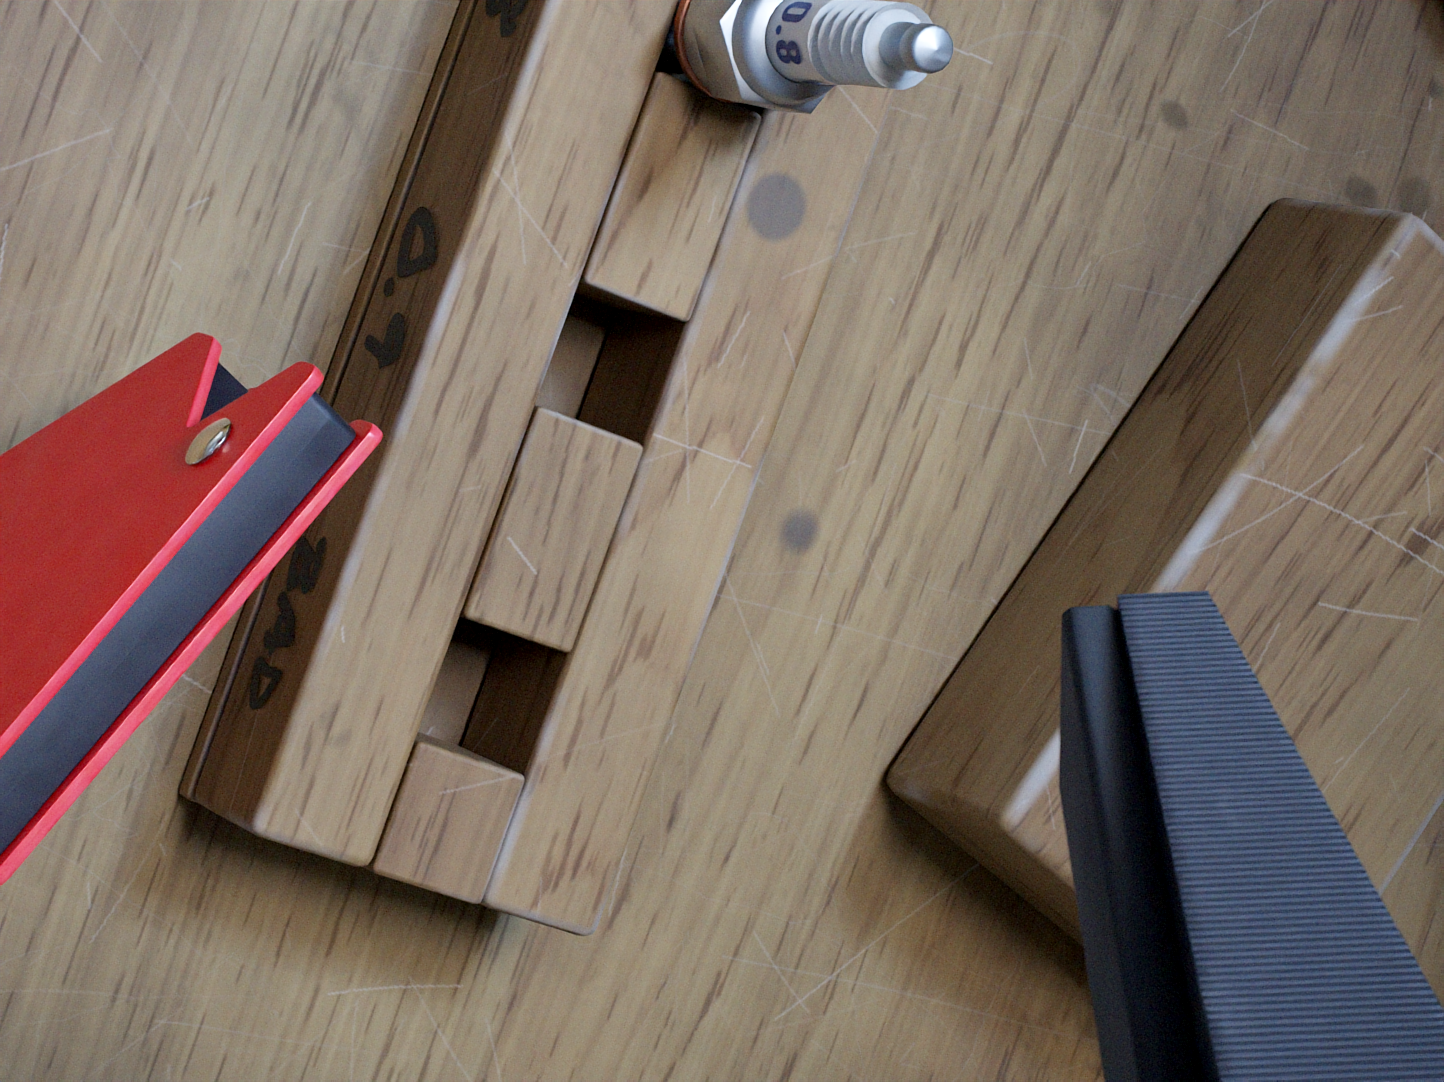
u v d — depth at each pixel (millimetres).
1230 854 138
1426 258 670
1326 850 138
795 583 673
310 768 608
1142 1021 134
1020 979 703
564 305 614
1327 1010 131
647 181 617
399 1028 654
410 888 651
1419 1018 130
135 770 629
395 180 632
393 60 629
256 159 622
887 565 680
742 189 625
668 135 617
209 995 639
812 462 671
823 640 677
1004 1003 703
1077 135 683
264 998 643
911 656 685
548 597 620
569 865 629
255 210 623
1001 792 657
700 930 675
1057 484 692
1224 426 671
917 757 679
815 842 682
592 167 613
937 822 682
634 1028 673
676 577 629
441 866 619
